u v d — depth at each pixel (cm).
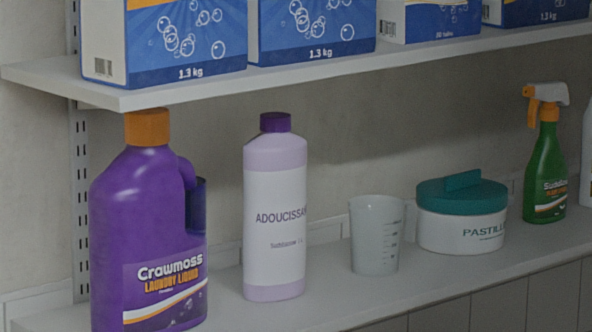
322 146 238.5
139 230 196.7
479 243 229.7
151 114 197.5
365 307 210.4
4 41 205.2
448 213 229.4
